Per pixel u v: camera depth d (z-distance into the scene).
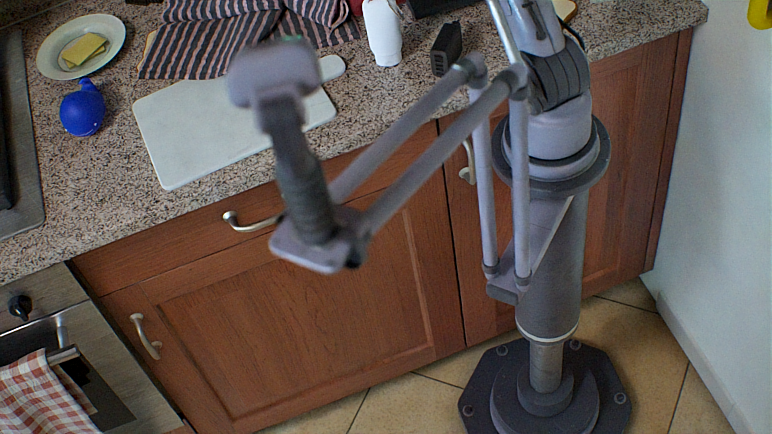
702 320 1.878
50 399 1.420
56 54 1.517
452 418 1.995
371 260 1.613
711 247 1.713
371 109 1.343
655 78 1.524
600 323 2.090
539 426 1.839
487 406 1.951
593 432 1.881
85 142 1.384
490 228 1.075
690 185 1.706
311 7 1.463
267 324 1.642
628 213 1.817
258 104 0.600
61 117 1.355
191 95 1.401
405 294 1.739
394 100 1.348
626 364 2.017
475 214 1.623
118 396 1.600
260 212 1.410
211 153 1.319
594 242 1.853
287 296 1.601
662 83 1.541
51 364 1.362
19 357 1.416
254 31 1.451
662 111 1.602
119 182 1.322
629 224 1.851
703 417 1.911
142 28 1.537
